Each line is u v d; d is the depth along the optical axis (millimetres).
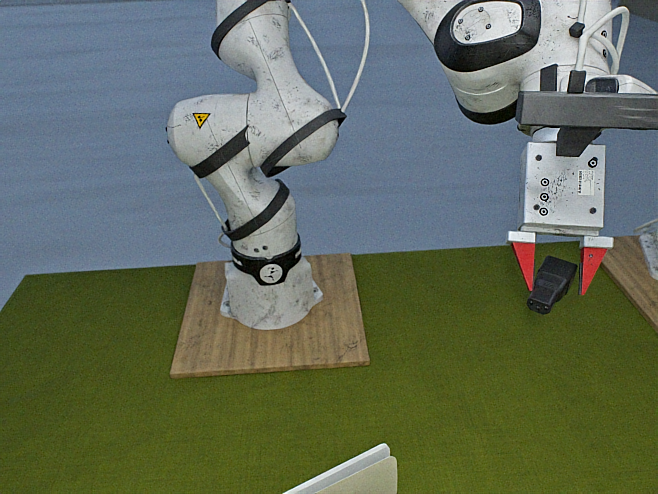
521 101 463
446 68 620
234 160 817
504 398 835
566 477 720
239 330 966
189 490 723
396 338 955
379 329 976
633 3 7668
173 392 868
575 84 459
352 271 1105
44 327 1012
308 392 858
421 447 767
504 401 830
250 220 866
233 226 895
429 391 852
